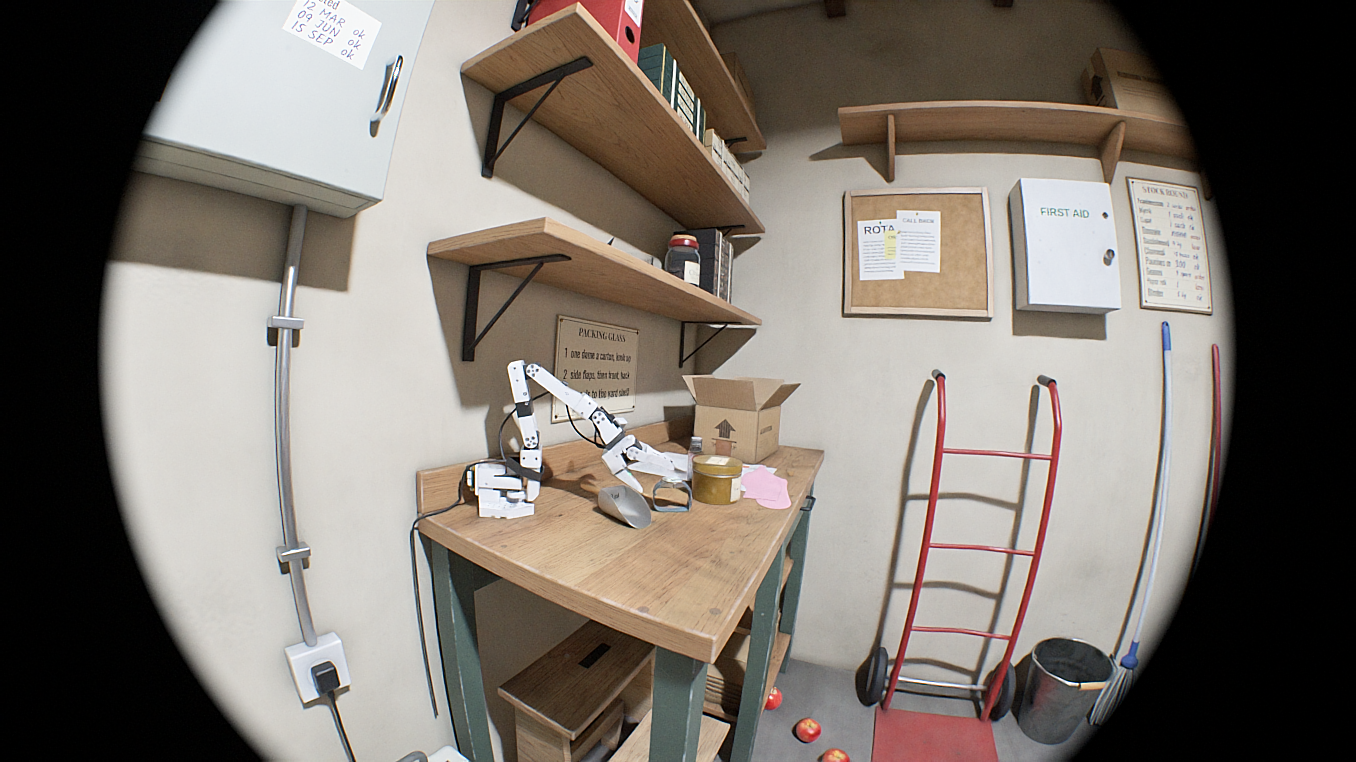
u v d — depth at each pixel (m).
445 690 0.614
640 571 0.498
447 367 0.657
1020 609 0.891
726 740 0.982
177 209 0.278
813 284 1.423
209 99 0.224
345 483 0.495
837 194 1.389
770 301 1.493
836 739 0.952
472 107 0.649
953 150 1.199
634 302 1.067
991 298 1.129
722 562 0.534
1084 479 0.972
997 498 1.109
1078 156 0.986
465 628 0.602
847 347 1.363
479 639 0.702
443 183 0.620
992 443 1.130
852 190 1.342
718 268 1.226
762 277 1.509
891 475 1.276
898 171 1.290
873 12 1.308
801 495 0.855
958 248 1.185
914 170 1.264
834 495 1.359
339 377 0.491
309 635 0.398
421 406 0.614
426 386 0.621
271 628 0.366
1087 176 0.975
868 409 1.323
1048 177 1.045
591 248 0.567
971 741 0.815
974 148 1.164
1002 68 1.093
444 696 0.610
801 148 1.450
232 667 0.299
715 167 0.988
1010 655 0.879
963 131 1.126
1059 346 1.038
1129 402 0.909
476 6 0.610
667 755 0.397
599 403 1.053
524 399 0.652
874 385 1.317
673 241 1.087
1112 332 0.947
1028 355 1.087
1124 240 0.919
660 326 1.347
